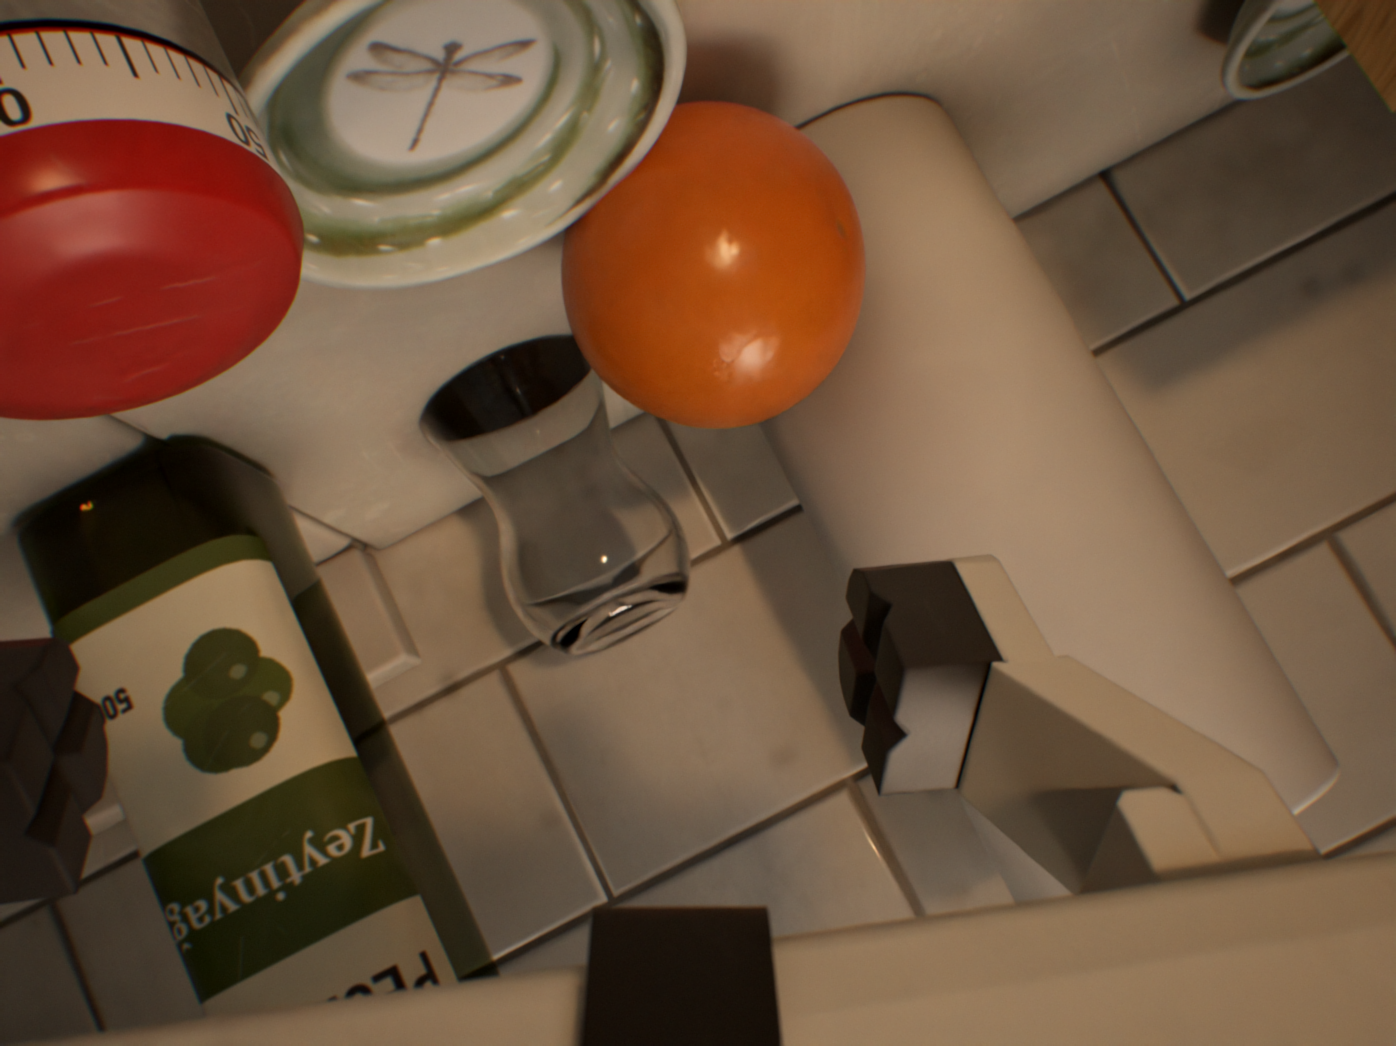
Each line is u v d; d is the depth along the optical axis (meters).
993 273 0.327
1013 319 0.323
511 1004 0.071
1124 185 0.474
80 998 0.466
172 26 0.167
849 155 0.329
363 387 0.350
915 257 0.323
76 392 0.180
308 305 0.299
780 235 0.266
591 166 0.269
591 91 0.256
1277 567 0.446
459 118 0.248
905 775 0.117
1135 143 0.462
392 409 0.371
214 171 0.161
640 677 0.463
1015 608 0.113
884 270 0.323
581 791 0.459
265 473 0.370
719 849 0.453
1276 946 0.075
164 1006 0.462
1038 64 0.365
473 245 0.274
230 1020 0.070
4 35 0.150
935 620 0.112
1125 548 0.308
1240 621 0.317
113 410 0.192
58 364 0.172
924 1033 0.070
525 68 0.244
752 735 0.456
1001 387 0.316
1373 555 0.444
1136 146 0.465
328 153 0.239
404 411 0.377
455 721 0.467
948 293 0.321
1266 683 0.310
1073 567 0.306
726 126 0.271
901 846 0.445
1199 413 0.458
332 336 0.317
